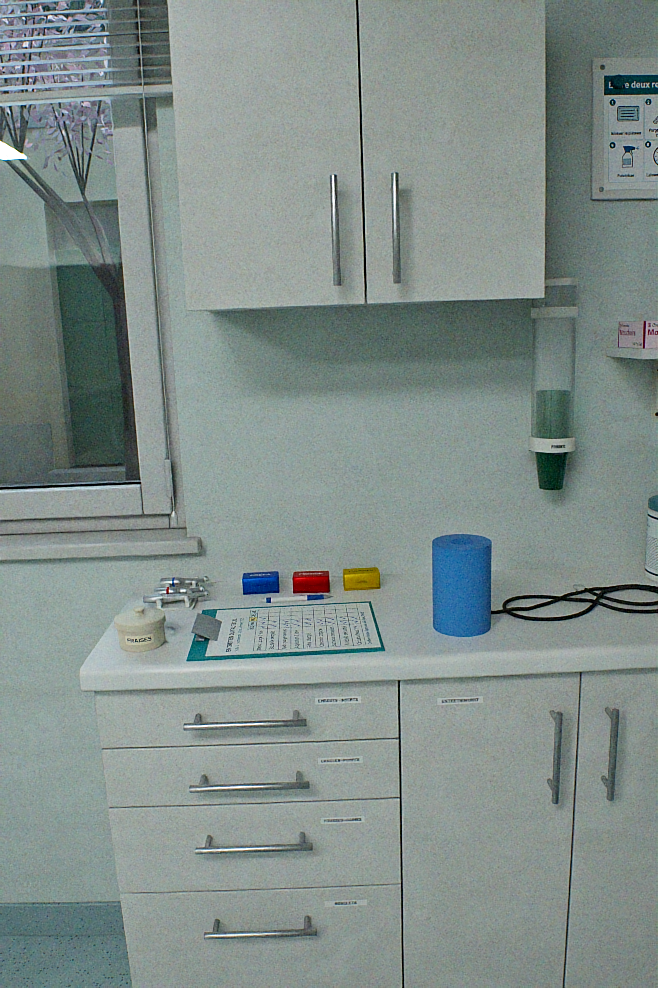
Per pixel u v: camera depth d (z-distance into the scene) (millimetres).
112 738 1256
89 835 1744
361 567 1617
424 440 1562
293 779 1275
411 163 1179
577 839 1308
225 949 1346
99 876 1768
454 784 1281
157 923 1333
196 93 1153
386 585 1554
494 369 1534
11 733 1688
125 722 1250
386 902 1329
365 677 1211
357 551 1609
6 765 1704
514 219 1198
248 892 1321
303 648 1248
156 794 1278
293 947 1347
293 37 1138
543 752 1271
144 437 1607
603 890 1331
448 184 1186
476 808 1292
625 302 1510
